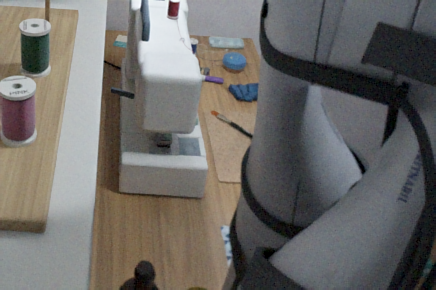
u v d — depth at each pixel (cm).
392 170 27.5
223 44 167.3
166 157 112.5
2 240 35.6
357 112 187.3
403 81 27.2
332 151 38.2
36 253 34.8
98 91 50.2
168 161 111.5
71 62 53.8
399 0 26.4
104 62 159.1
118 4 174.1
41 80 49.4
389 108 28.1
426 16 26.0
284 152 36.1
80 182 40.3
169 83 101.9
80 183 40.2
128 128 120.1
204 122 136.6
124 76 137.6
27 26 48.4
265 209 40.2
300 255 28.6
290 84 31.5
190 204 113.2
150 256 101.9
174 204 113.0
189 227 108.0
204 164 111.0
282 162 36.6
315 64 29.0
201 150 114.6
